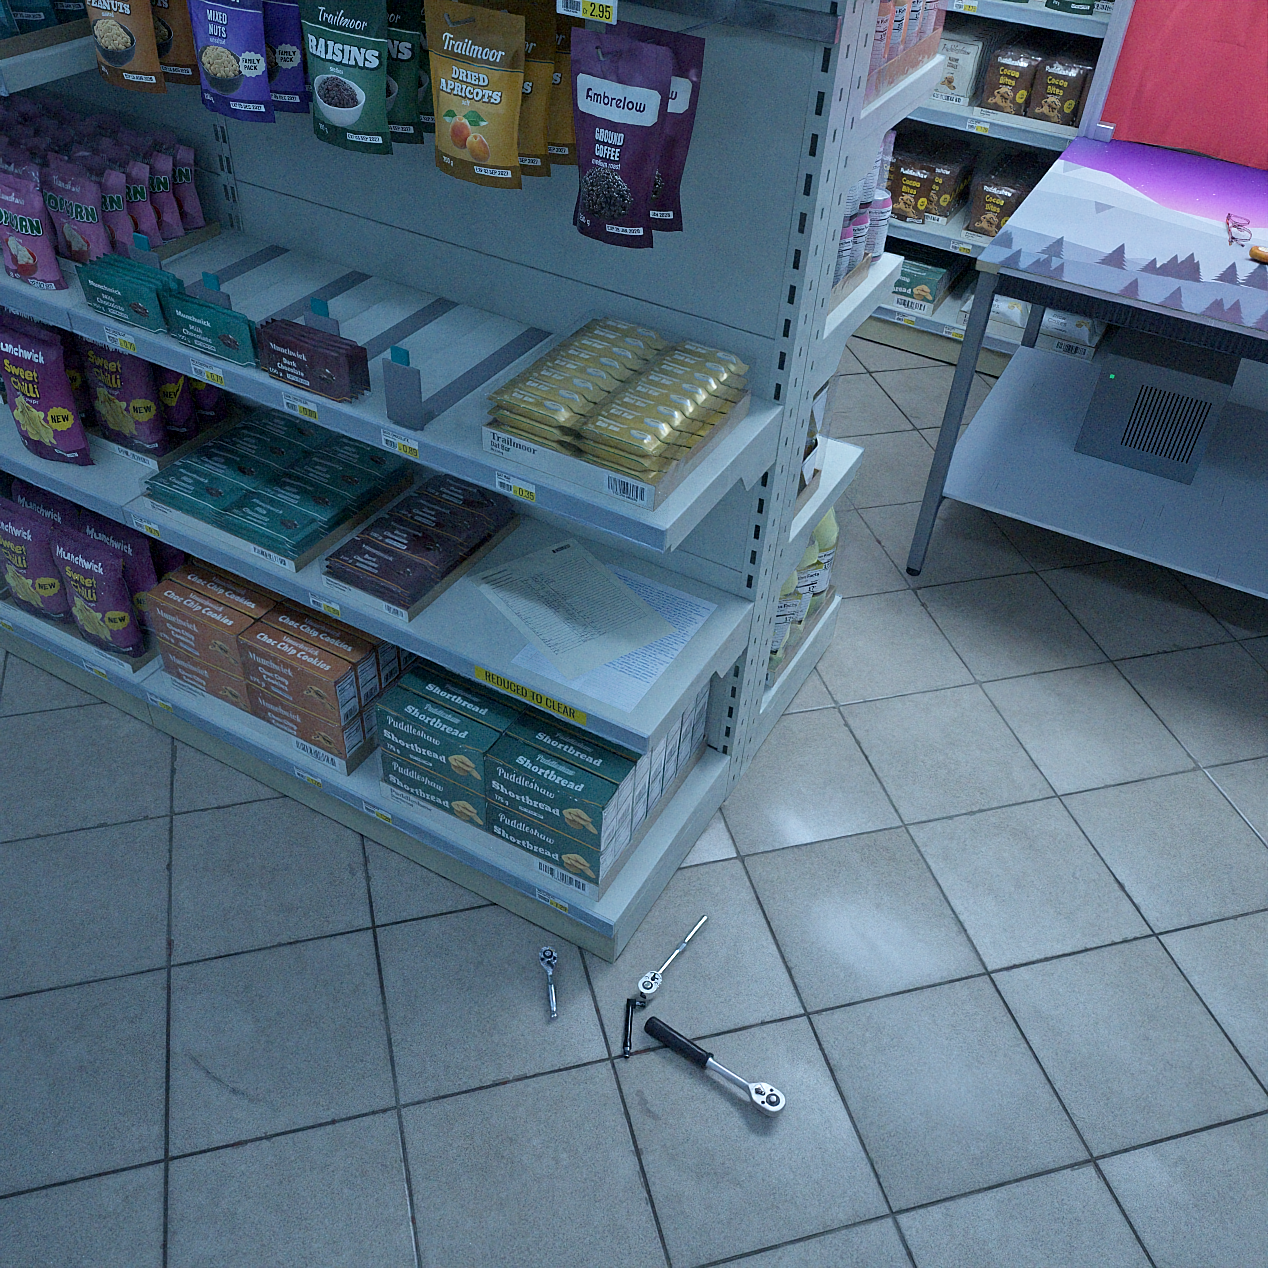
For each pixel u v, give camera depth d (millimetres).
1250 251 2428
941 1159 1798
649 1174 1758
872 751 2434
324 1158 1751
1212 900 2192
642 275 1740
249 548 2003
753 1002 1983
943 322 3637
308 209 1988
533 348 1831
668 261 1706
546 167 1472
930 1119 1845
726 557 1962
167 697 2265
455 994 1966
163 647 2216
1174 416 2752
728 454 1632
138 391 2106
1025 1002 2010
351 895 2102
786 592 2259
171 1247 1647
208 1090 1820
